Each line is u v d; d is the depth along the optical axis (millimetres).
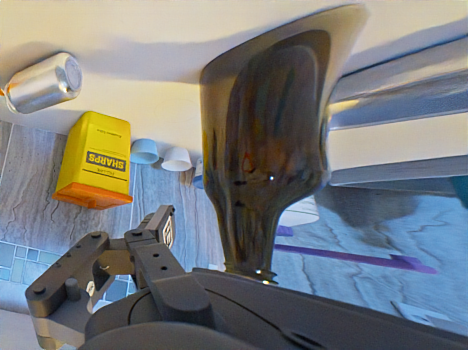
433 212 598
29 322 438
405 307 550
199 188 561
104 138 464
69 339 87
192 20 267
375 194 604
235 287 72
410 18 296
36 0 286
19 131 583
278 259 558
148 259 89
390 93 353
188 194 579
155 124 474
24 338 345
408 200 602
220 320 62
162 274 79
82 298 97
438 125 420
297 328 63
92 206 476
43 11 299
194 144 502
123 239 127
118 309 78
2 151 569
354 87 320
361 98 357
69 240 534
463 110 342
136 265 101
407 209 598
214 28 274
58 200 552
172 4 256
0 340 318
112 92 417
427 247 581
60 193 504
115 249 120
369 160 491
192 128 452
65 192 489
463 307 560
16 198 546
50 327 92
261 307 66
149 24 279
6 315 454
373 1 278
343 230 582
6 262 514
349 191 604
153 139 527
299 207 478
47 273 107
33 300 92
